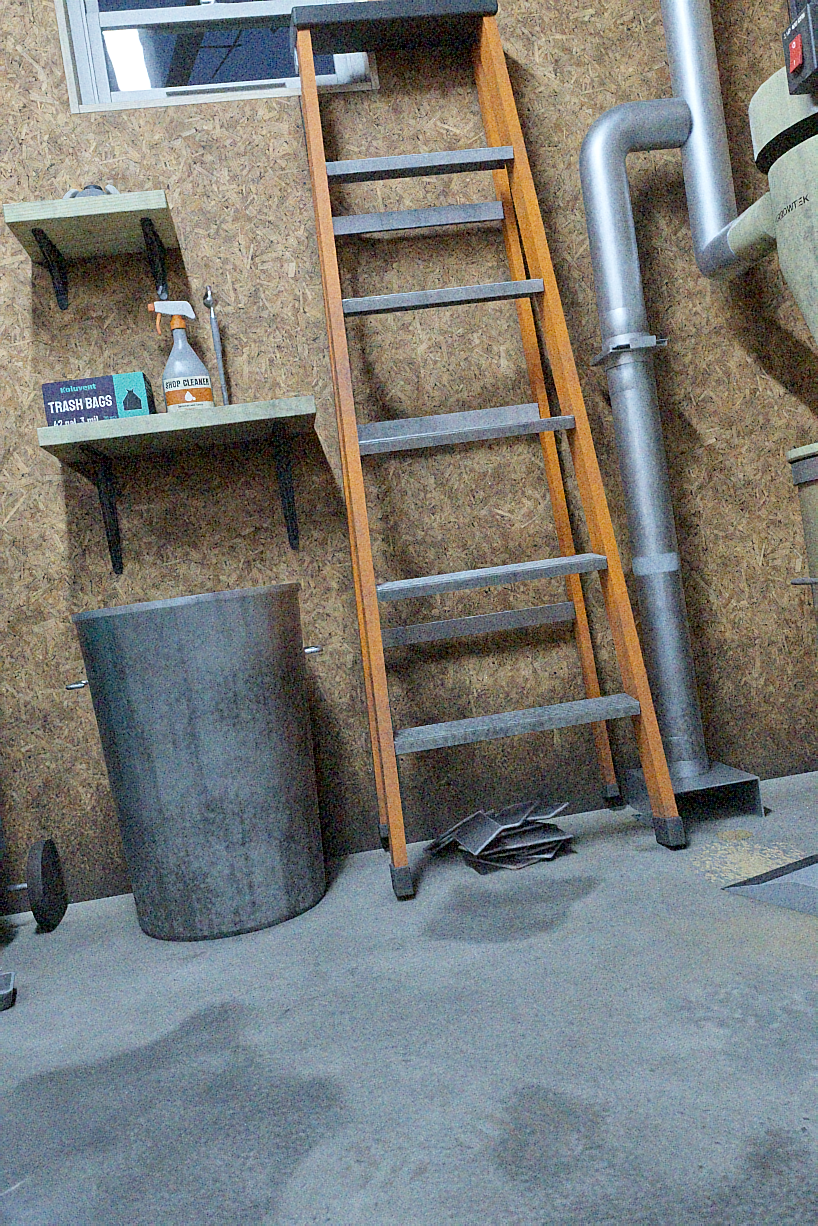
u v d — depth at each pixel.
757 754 2.418
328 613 2.280
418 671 2.308
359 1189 1.002
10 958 1.897
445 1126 1.094
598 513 2.032
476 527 2.321
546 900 1.784
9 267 2.179
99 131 2.199
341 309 2.029
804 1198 0.891
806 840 1.912
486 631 2.276
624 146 2.169
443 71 2.295
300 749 1.933
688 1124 1.032
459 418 2.261
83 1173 1.106
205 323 2.235
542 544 2.342
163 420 1.992
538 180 2.328
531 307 2.330
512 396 2.327
